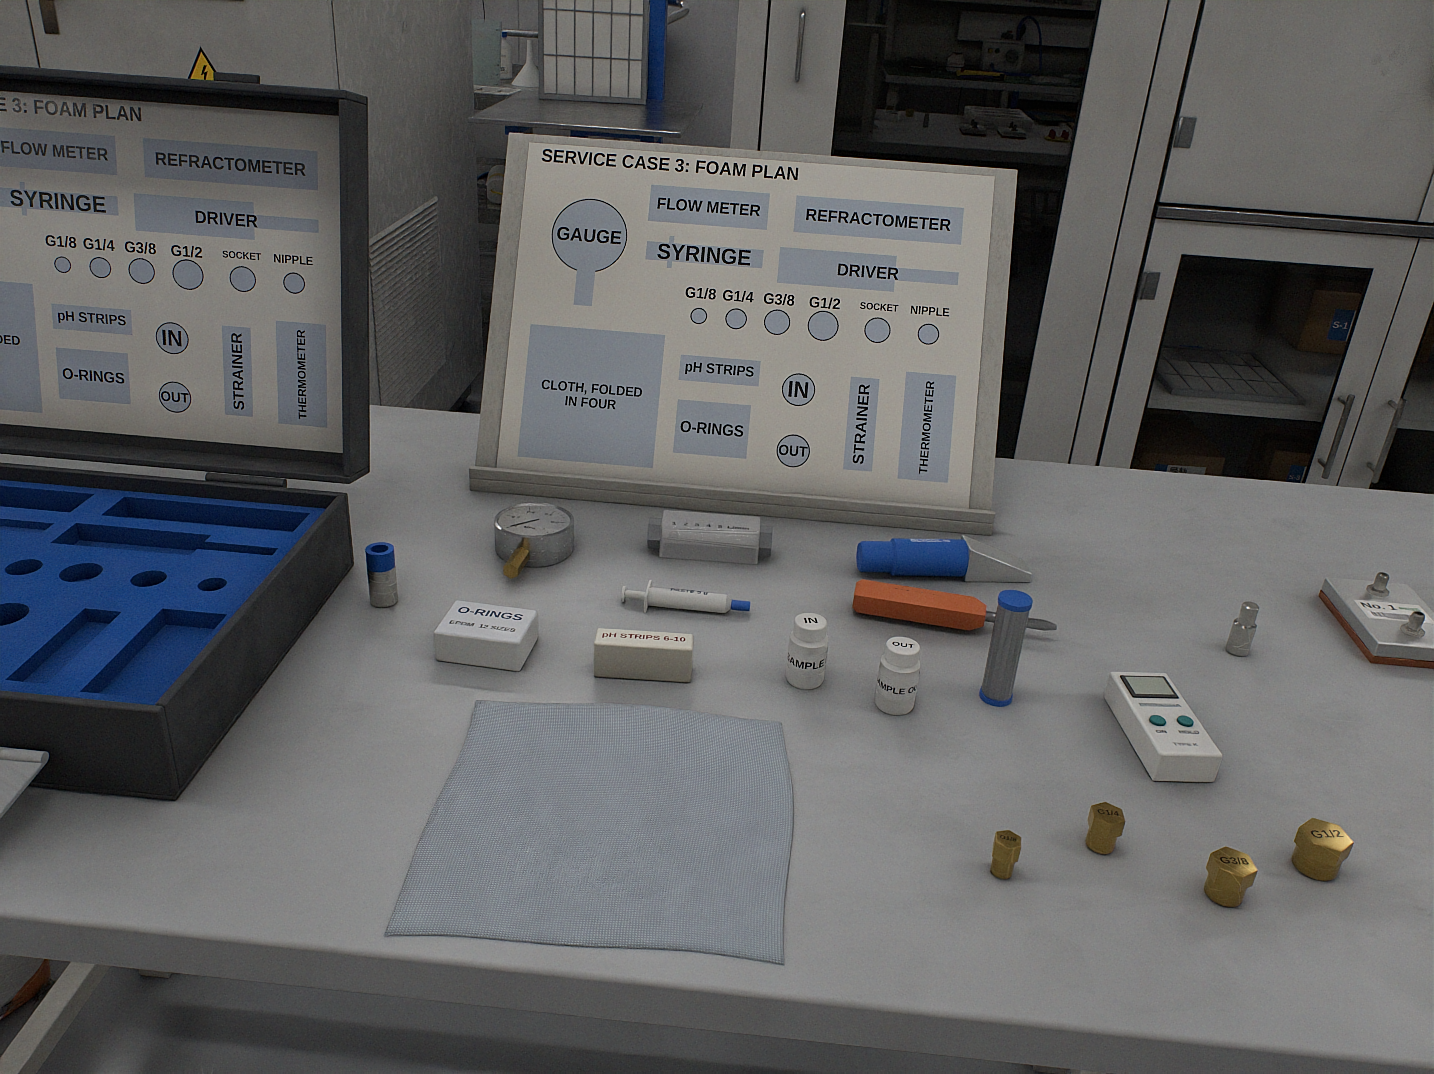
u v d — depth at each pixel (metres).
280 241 0.866
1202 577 0.958
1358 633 0.873
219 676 0.685
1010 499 1.074
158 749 0.630
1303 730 0.771
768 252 1.034
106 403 0.908
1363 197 2.018
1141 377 2.194
